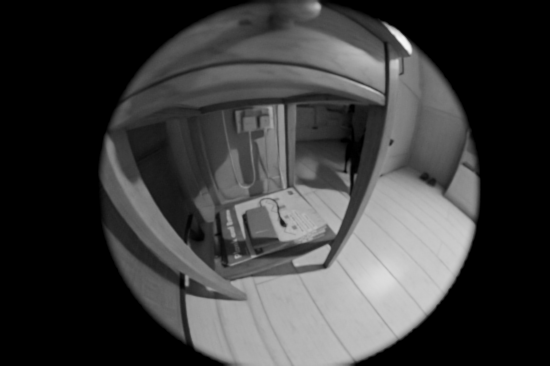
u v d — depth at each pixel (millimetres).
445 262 246
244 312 258
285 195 468
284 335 201
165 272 163
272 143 536
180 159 390
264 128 437
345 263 406
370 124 148
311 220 365
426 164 992
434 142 815
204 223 569
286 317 254
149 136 175
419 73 541
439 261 270
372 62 77
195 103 176
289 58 60
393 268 341
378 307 232
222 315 234
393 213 601
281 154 575
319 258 436
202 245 459
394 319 170
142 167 166
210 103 233
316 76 74
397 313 185
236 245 290
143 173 170
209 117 373
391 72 86
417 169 1127
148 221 72
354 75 81
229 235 315
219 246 301
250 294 315
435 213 533
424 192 752
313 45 57
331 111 1818
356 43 60
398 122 742
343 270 383
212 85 54
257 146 516
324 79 77
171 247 97
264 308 278
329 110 1863
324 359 117
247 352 137
